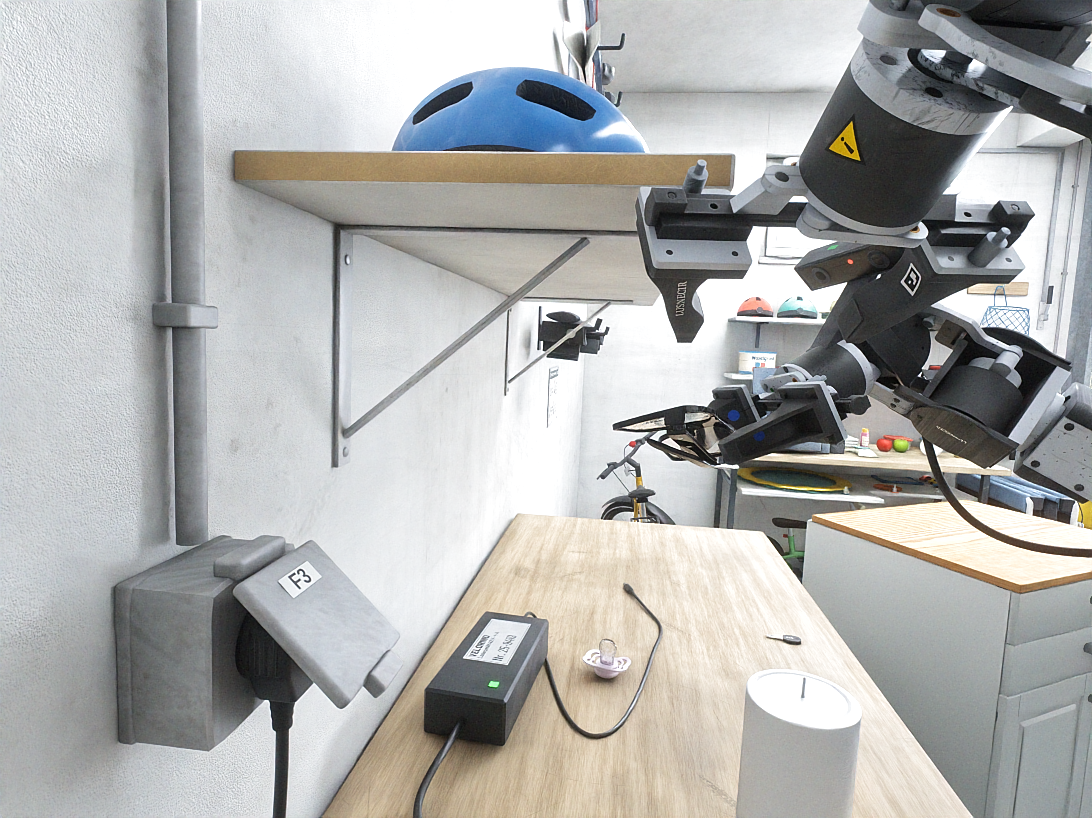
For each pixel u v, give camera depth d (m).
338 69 0.497
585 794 0.554
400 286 0.658
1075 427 0.449
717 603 0.981
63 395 0.269
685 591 1.024
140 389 0.312
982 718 1.524
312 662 0.298
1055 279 3.355
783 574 1.122
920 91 0.209
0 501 0.244
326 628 0.321
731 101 3.468
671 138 3.525
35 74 0.249
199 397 0.326
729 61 3.090
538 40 1.446
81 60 0.269
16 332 0.247
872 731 0.665
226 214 0.370
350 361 0.537
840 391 0.502
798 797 0.416
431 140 0.439
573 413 3.101
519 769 0.582
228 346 0.379
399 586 0.706
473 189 0.366
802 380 0.494
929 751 1.647
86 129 0.273
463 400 0.945
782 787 0.420
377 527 0.632
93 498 0.287
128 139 0.296
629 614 0.928
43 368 0.259
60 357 0.266
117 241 0.293
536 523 1.370
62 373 0.268
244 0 0.376
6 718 0.251
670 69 3.207
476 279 0.925
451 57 0.791
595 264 0.689
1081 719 1.617
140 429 0.313
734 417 0.551
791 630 0.897
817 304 3.514
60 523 0.271
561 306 2.266
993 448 0.482
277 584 0.316
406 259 0.672
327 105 0.483
